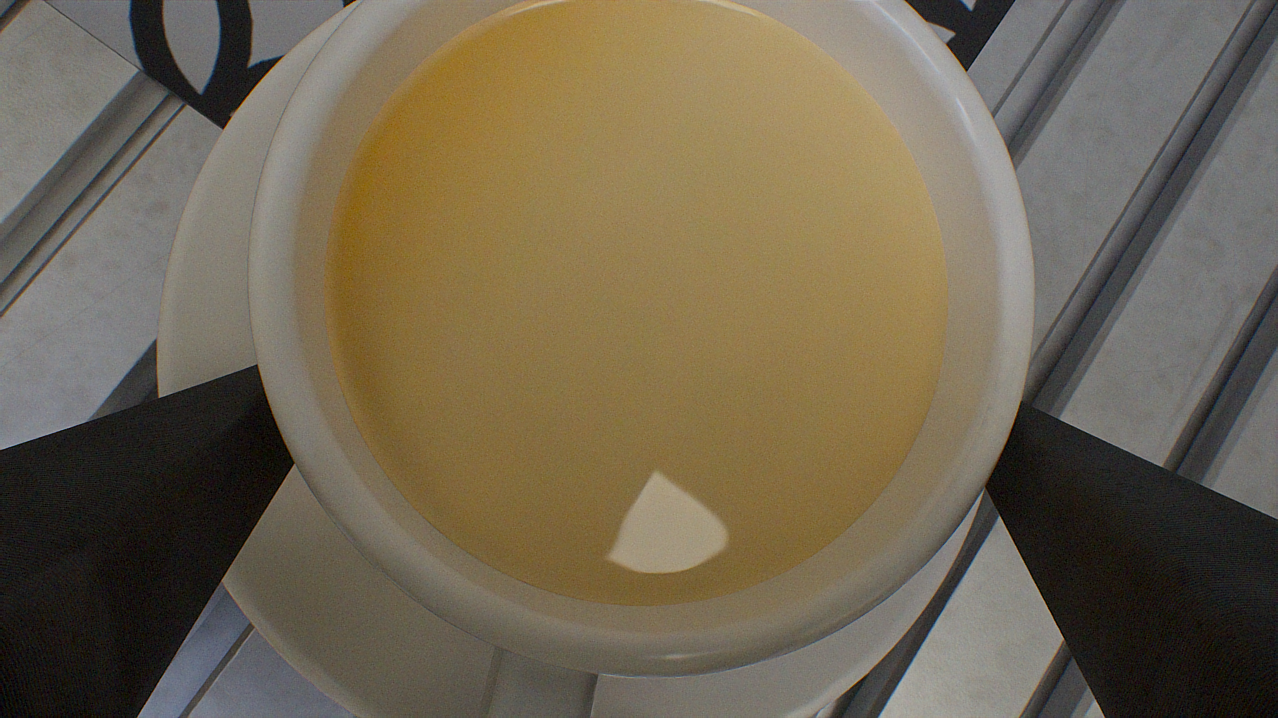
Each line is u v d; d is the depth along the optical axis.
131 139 0.185
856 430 0.126
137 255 0.170
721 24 0.130
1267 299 0.211
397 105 0.122
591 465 0.121
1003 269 0.118
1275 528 0.093
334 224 0.119
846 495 0.125
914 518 0.113
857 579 0.111
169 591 0.091
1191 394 0.193
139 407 0.106
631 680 0.158
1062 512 0.104
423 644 0.154
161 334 0.149
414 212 0.121
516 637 0.104
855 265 0.128
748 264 0.126
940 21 0.194
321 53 0.109
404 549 0.104
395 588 0.156
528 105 0.125
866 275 0.128
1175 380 0.193
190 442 0.098
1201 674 0.078
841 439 0.125
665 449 0.122
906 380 0.127
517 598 0.109
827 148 0.130
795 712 0.155
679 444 0.122
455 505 0.118
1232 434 0.194
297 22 0.177
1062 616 0.103
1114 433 0.189
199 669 0.173
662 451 0.122
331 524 0.156
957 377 0.123
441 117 0.123
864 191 0.130
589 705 0.109
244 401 0.110
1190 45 0.204
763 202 0.128
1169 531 0.091
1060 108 0.198
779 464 0.124
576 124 0.125
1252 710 0.072
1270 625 0.076
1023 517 0.115
